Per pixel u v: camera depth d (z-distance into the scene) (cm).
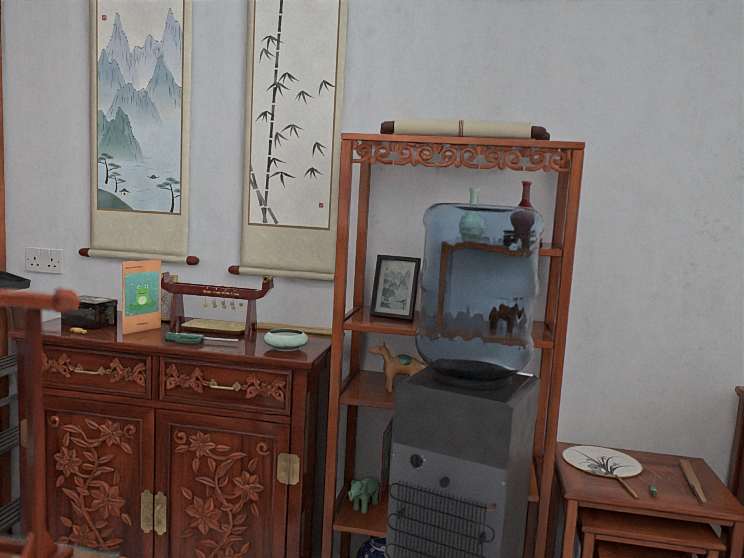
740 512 154.2
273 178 201.1
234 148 204.6
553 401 164.0
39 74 213.8
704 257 183.1
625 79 181.2
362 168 192.8
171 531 180.3
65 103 213.4
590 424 194.6
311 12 192.7
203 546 179.0
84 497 184.2
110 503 181.7
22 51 213.9
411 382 140.1
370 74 194.0
